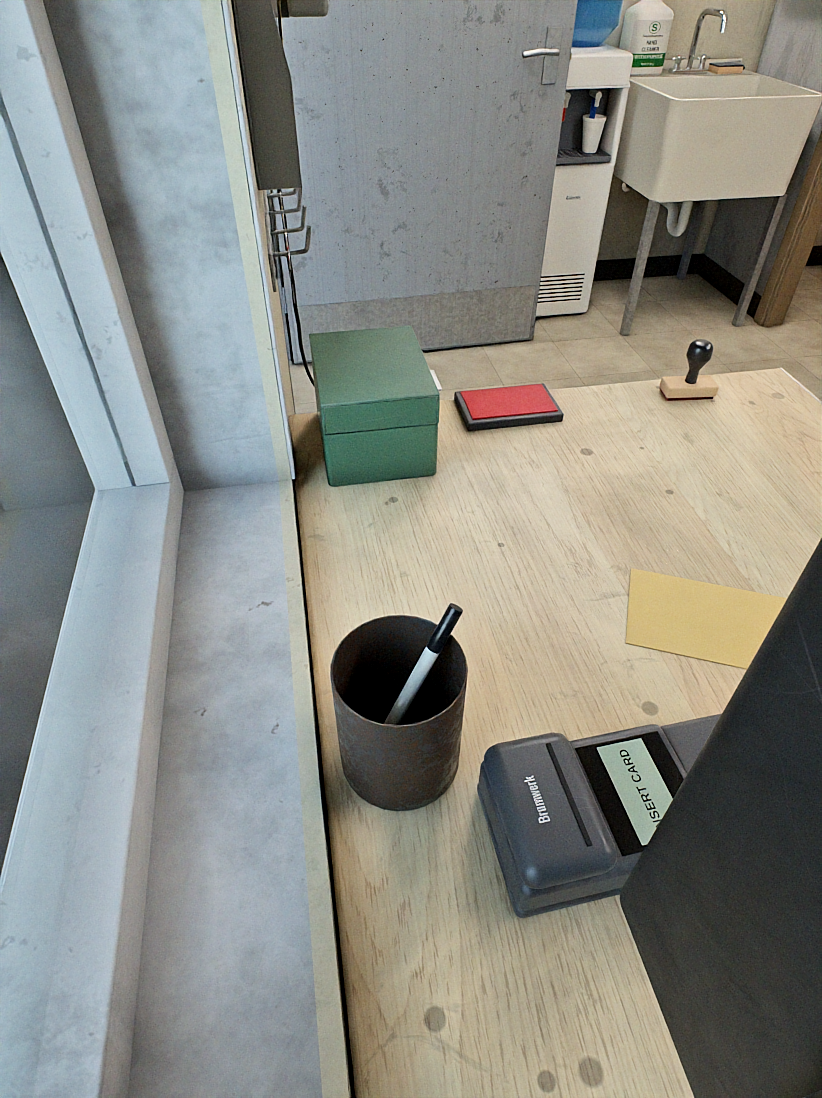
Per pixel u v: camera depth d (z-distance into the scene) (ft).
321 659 1.703
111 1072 0.966
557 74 7.186
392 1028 1.140
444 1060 1.108
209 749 1.447
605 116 8.288
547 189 7.972
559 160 8.337
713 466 2.299
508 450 2.363
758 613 1.814
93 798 1.229
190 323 1.739
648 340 9.348
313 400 8.179
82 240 1.444
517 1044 1.124
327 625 1.784
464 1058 1.110
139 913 1.176
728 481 2.239
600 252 10.543
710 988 0.763
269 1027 1.086
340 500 2.161
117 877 1.129
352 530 2.057
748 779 0.642
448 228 8.029
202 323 1.745
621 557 1.974
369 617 1.805
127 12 1.306
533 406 2.493
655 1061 1.107
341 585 1.890
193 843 1.301
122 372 1.658
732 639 1.749
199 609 1.736
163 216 1.560
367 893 1.298
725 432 2.449
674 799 0.803
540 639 1.752
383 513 2.115
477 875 1.323
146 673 1.432
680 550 1.996
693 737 1.419
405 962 1.212
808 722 0.550
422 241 8.066
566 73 7.197
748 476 2.259
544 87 7.242
